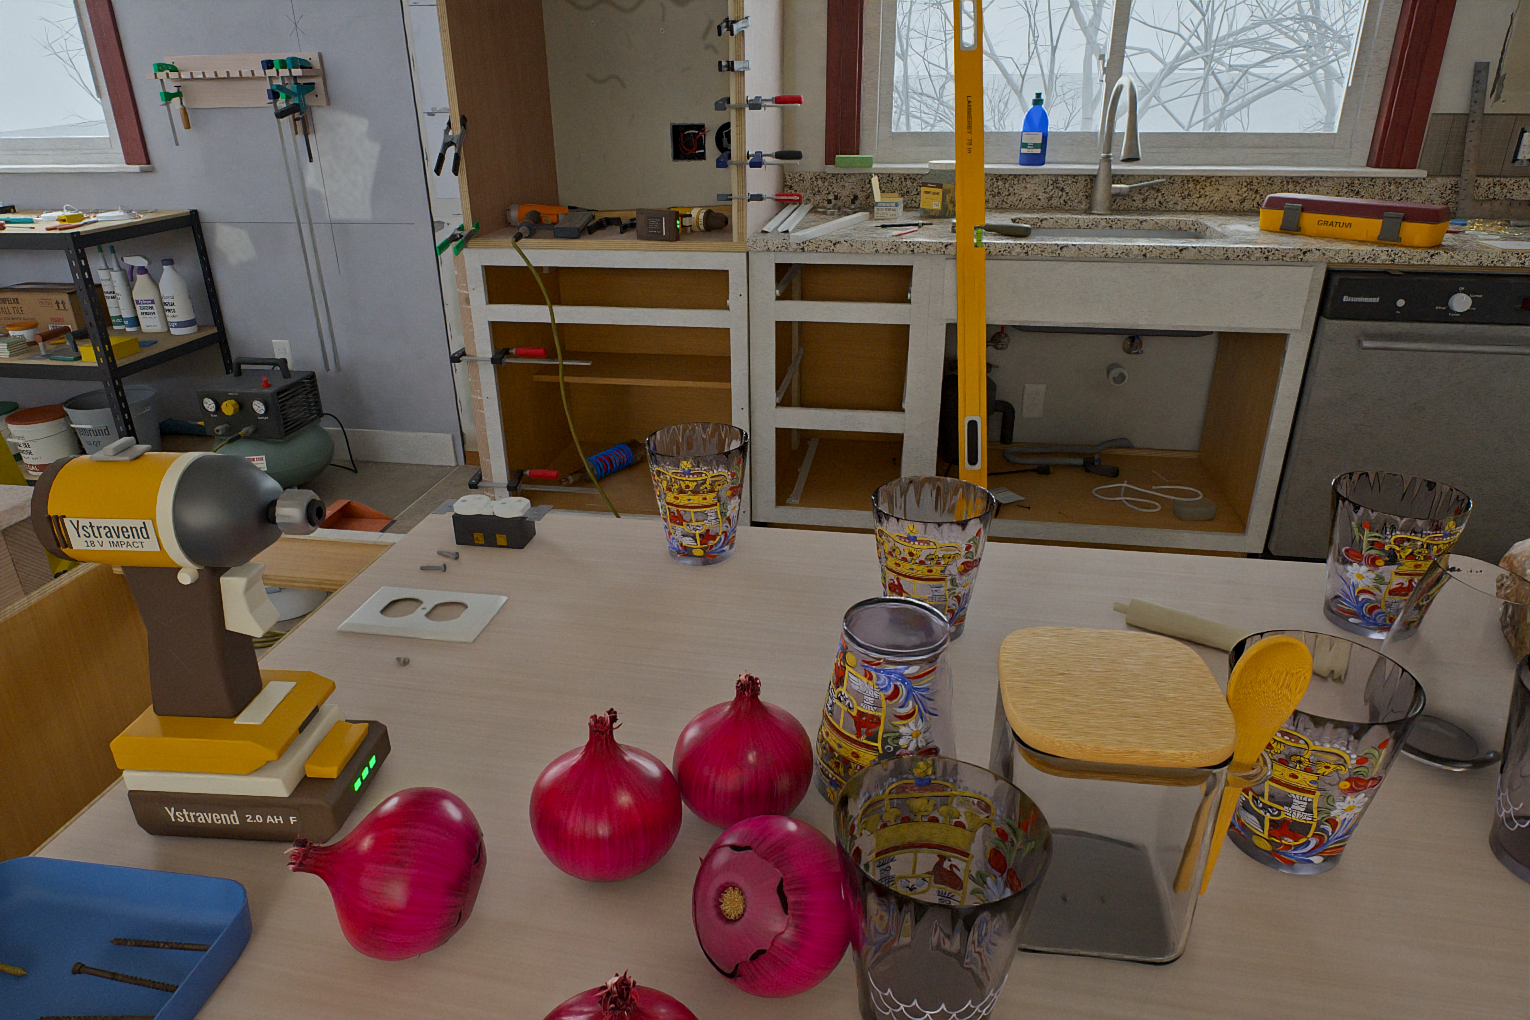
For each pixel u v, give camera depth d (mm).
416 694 672
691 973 459
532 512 879
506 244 2550
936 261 2376
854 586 808
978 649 717
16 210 3455
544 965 464
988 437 3202
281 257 3386
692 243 2463
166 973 459
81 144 3413
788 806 522
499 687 679
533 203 2929
